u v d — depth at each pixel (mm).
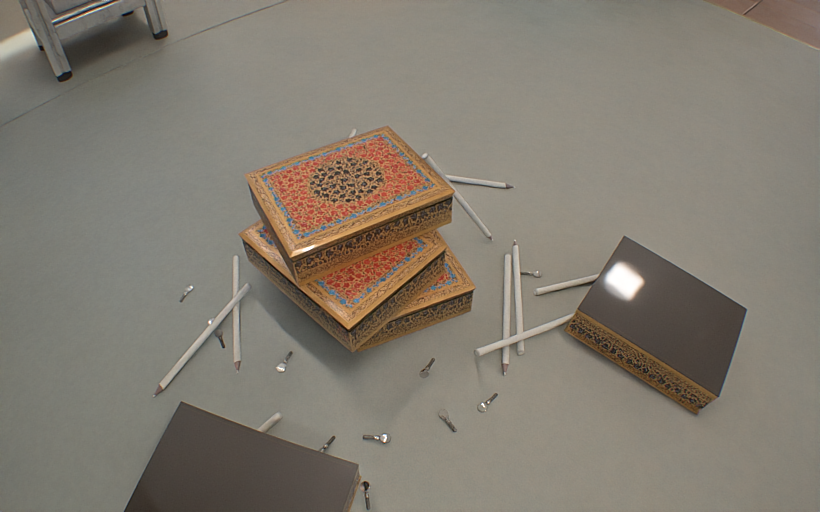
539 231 658
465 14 1185
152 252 633
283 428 473
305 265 458
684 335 484
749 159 789
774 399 477
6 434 446
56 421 462
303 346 538
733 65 1072
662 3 1360
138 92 941
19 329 542
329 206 480
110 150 800
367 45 1049
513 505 421
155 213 685
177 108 885
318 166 522
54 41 937
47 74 1051
